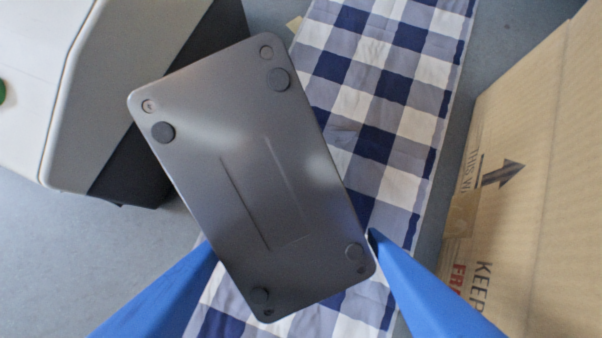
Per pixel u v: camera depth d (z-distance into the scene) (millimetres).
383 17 335
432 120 296
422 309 91
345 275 140
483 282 182
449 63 317
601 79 138
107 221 268
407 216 267
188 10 201
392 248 135
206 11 223
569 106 160
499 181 205
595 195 119
